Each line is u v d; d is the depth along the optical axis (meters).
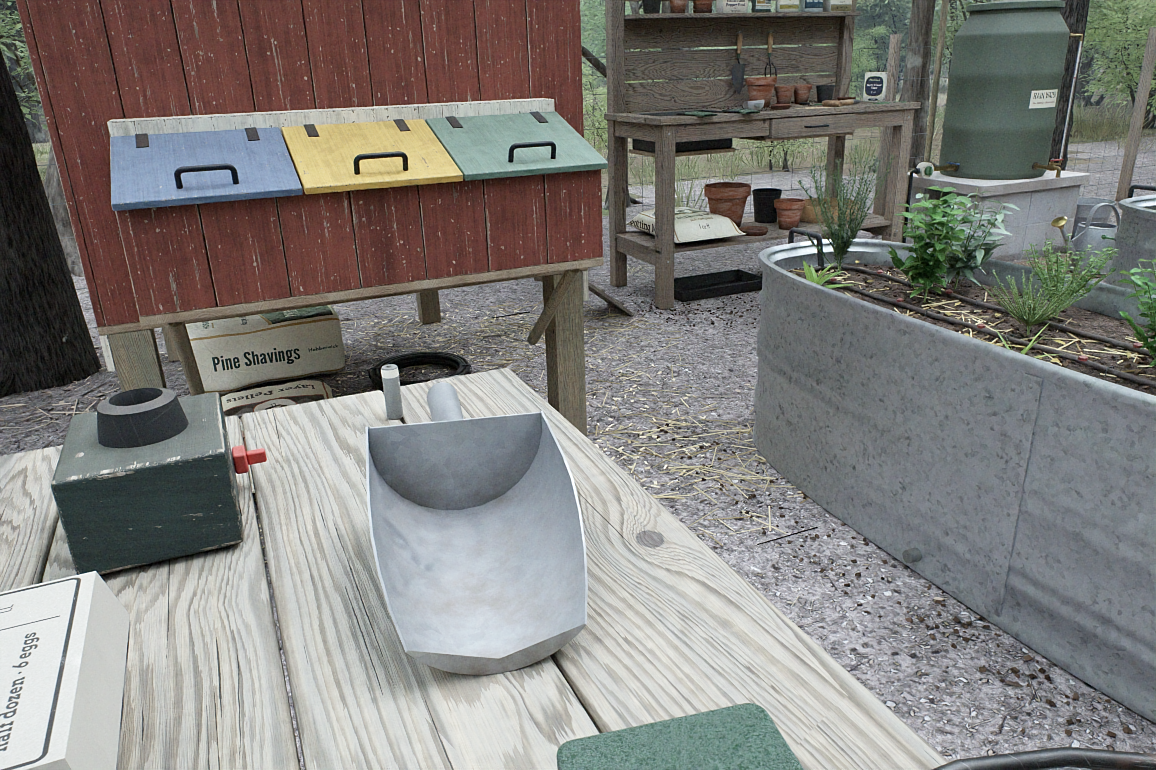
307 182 1.667
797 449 2.367
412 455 0.580
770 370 2.466
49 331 3.333
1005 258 4.831
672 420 2.888
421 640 0.444
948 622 1.829
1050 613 1.677
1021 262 4.815
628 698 0.424
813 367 2.237
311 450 0.710
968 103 4.689
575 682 0.438
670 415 2.929
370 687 0.437
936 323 2.052
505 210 1.868
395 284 1.821
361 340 3.828
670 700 0.422
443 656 0.432
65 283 3.401
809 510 2.293
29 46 1.720
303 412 0.789
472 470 0.595
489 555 0.545
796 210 4.392
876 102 4.474
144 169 1.641
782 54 4.592
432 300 4.021
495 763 0.387
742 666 0.443
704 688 0.429
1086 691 1.621
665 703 0.420
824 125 4.130
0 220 3.149
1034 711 1.577
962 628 1.808
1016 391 1.655
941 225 2.150
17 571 0.550
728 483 2.452
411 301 4.445
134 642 0.478
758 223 4.638
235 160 1.712
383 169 1.748
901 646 1.760
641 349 3.601
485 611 0.491
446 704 0.424
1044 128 4.626
